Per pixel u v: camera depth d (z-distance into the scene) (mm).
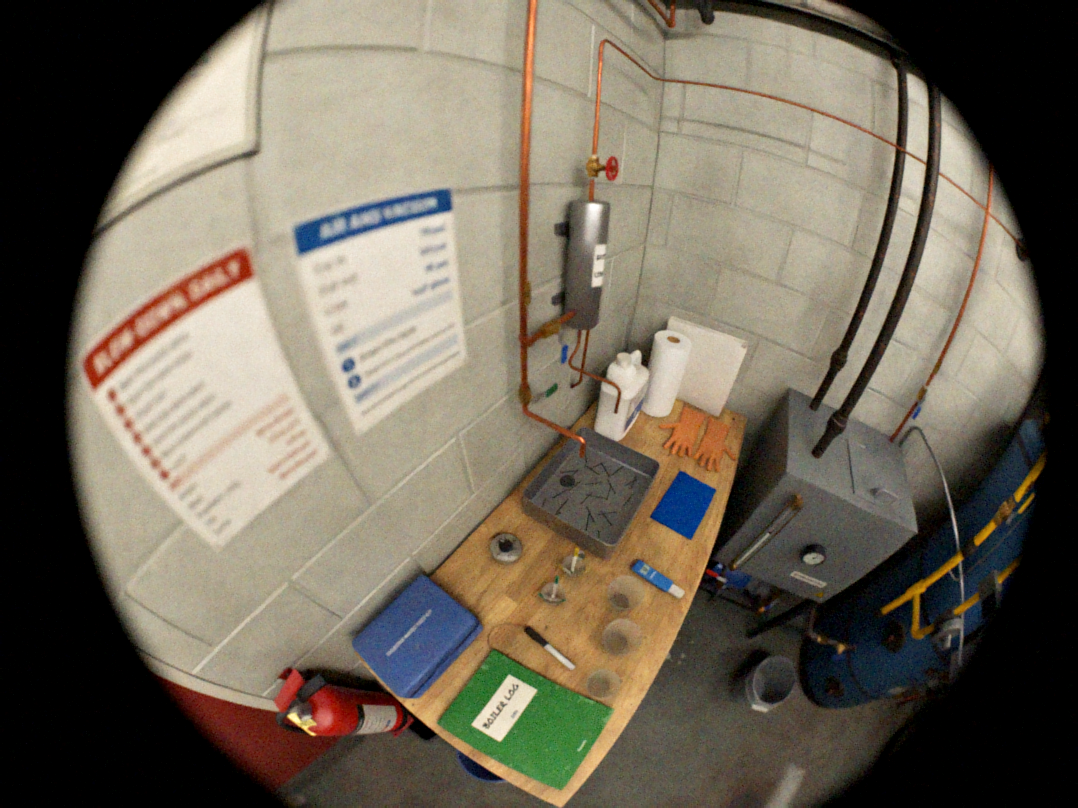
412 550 592
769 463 883
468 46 248
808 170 616
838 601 1216
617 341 1193
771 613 1264
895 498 579
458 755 642
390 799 465
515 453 841
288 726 223
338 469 383
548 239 598
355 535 442
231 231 168
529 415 674
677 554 736
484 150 376
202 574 195
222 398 211
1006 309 275
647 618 609
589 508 832
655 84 659
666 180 895
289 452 303
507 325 603
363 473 427
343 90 180
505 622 597
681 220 947
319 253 259
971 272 363
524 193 413
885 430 814
